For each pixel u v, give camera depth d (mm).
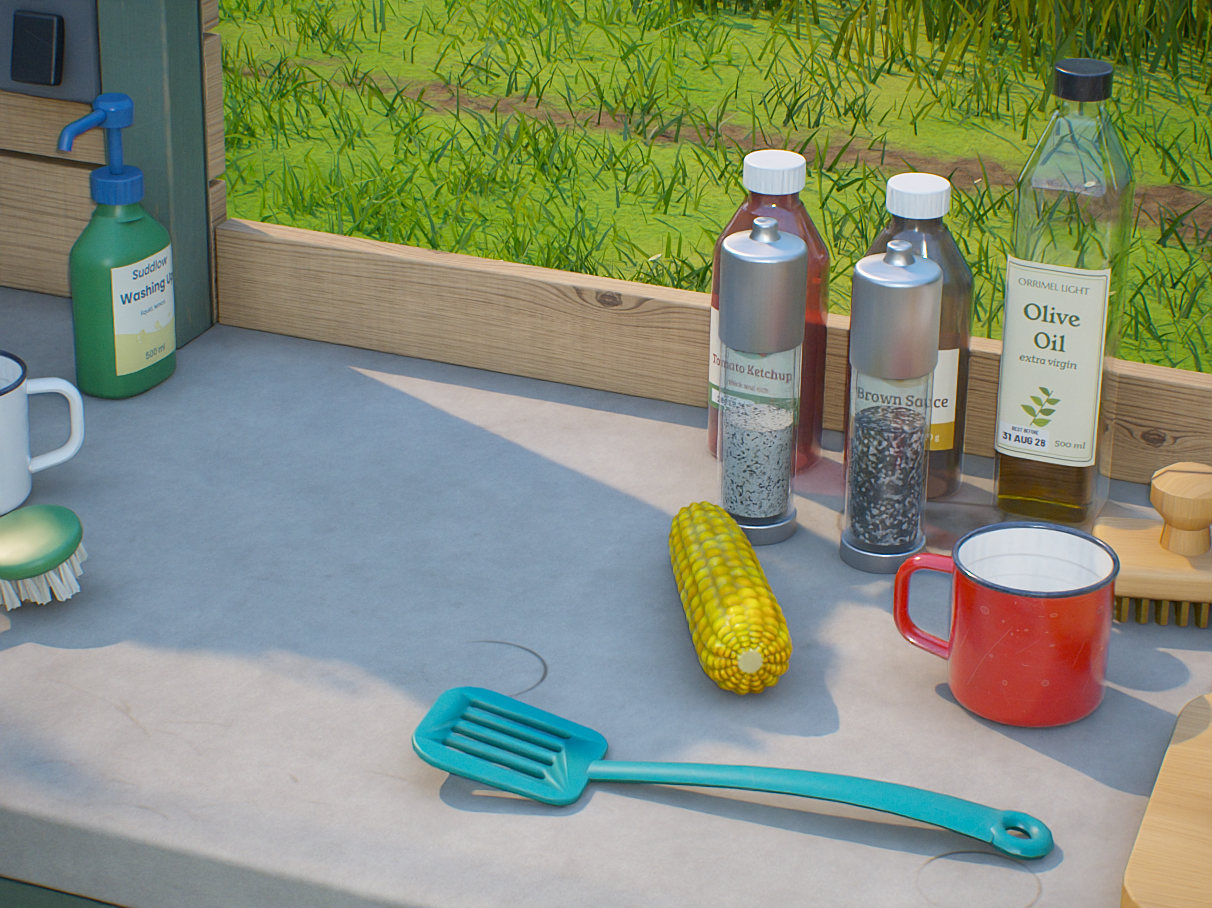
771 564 1761
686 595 1664
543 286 1978
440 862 1462
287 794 1518
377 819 1497
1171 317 5418
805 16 6943
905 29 7160
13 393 1779
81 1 1987
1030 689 1574
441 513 1817
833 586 1736
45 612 1693
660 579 1741
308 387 1989
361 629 1680
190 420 1937
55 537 1678
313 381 1998
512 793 1522
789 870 1460
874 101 6528
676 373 1964
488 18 7057
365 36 7038
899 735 1581
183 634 1672
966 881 1453
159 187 2000
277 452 1894
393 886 1442
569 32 7051
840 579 1745
